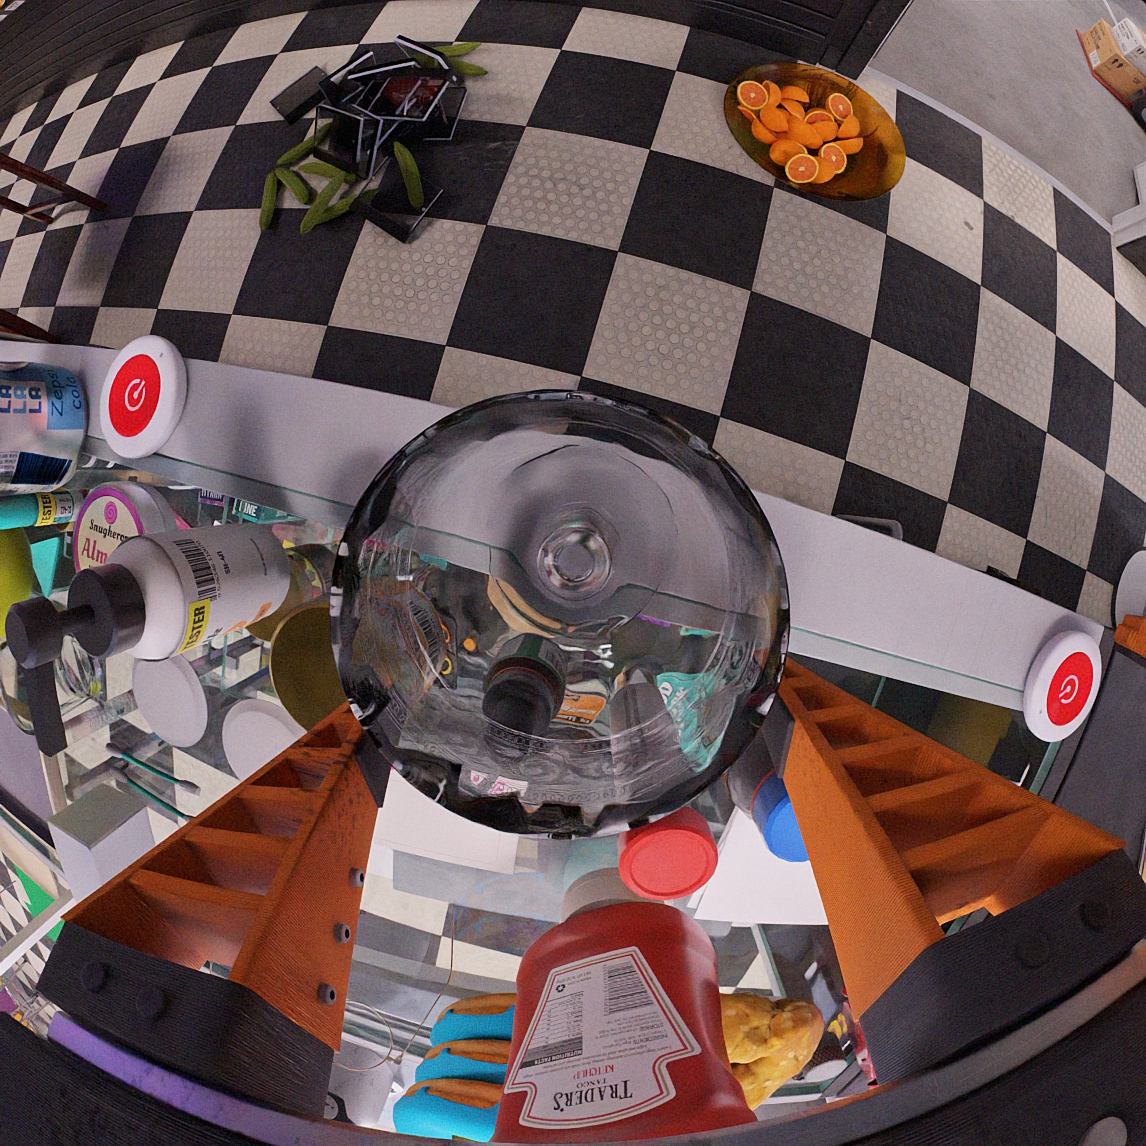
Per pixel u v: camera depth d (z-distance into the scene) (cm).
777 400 111.1
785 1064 21.3
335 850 6.7
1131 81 69.5
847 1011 23.1
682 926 18.0
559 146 103.2
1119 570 113.4
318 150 99.2
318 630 16.1
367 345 111.0
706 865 10.4
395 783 22.8
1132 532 111.9
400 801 22.9
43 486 19.2
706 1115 9.5
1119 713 21.9
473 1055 19.3
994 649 21.4
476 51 98.2
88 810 20.9
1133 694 21.7
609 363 110.9
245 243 107.0
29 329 95.4
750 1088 21.5
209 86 97.4
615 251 107.2
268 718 22.1
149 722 22.4
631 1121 10.0
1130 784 22.7
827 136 94.1
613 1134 9.6
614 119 101.6
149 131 99.3
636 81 99.5
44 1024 180.4
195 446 20.8
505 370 111.5
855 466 112.6
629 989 15.6
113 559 13.6
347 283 108.9
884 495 113.4
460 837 23.1
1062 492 111.4
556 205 105.7
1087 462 109.8
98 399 20.5
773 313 108.3
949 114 95.6
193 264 107.6
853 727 7.8
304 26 94.7
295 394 20.5
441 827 23.0
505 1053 19.6
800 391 110.7
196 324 110.2
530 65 99.1
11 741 23.6
